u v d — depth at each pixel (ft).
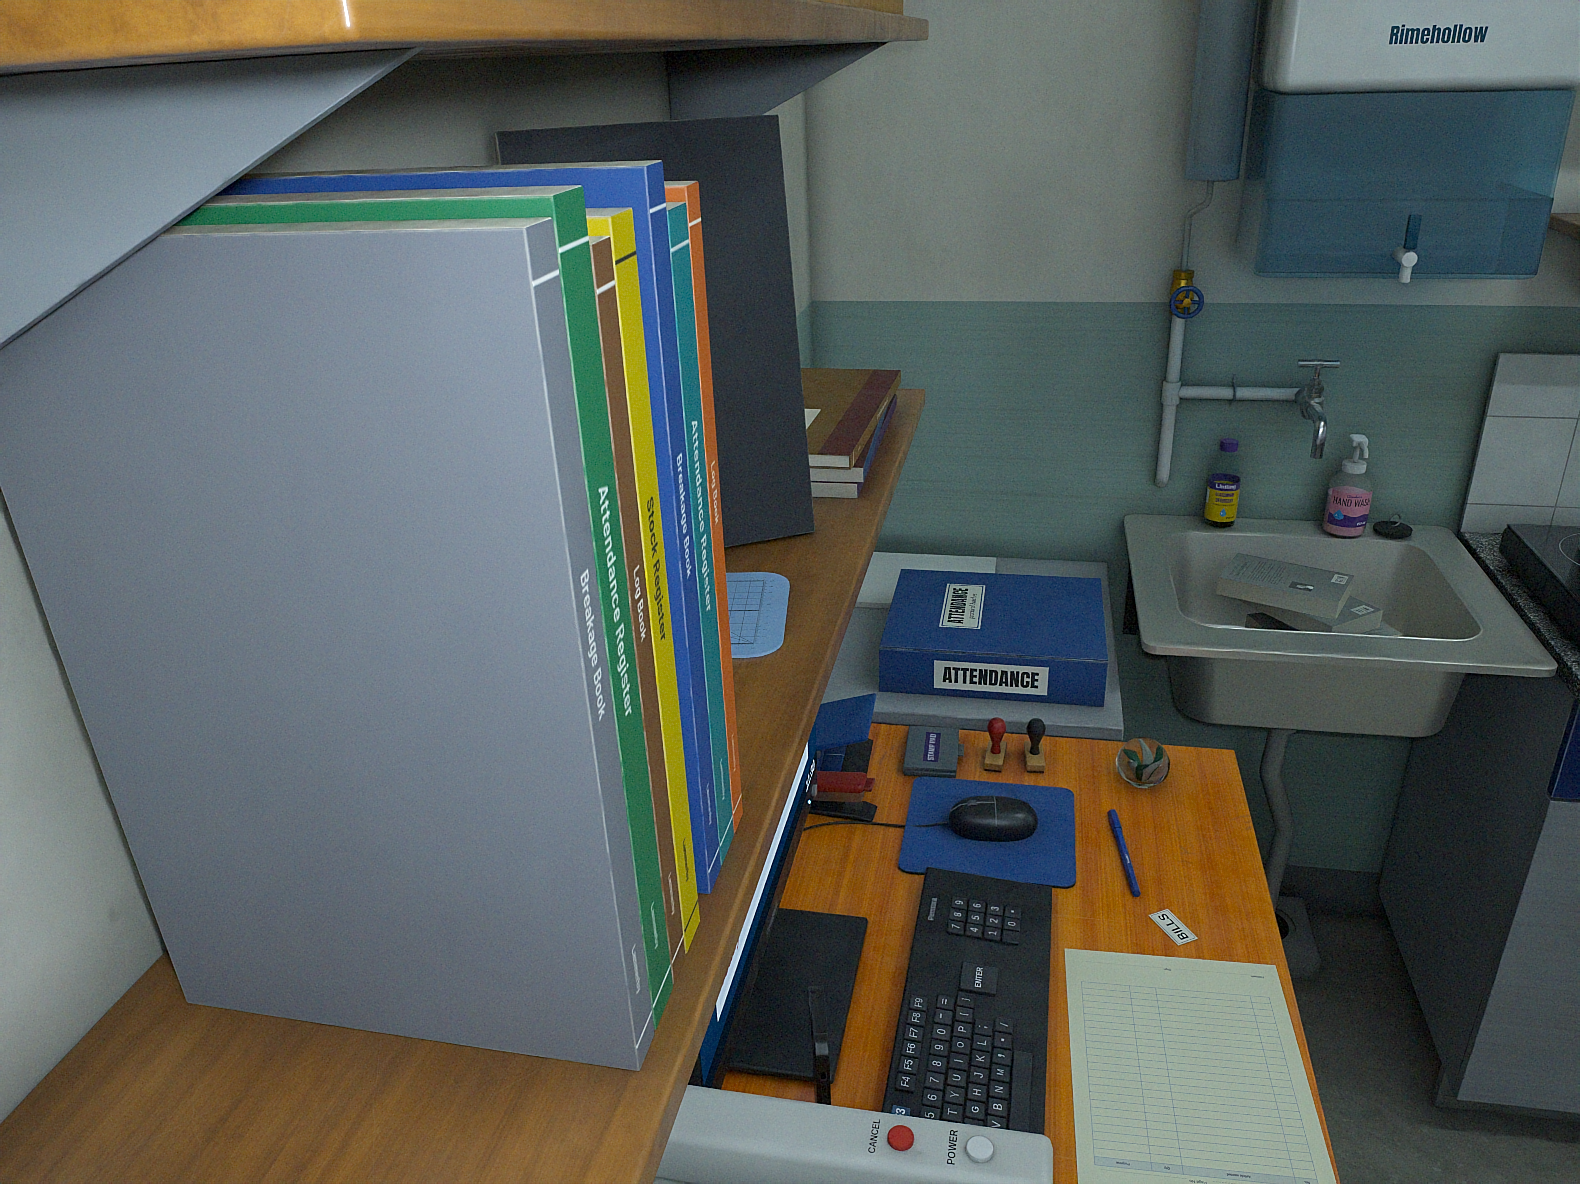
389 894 1.436
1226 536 6.341
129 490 1.244
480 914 1.417
